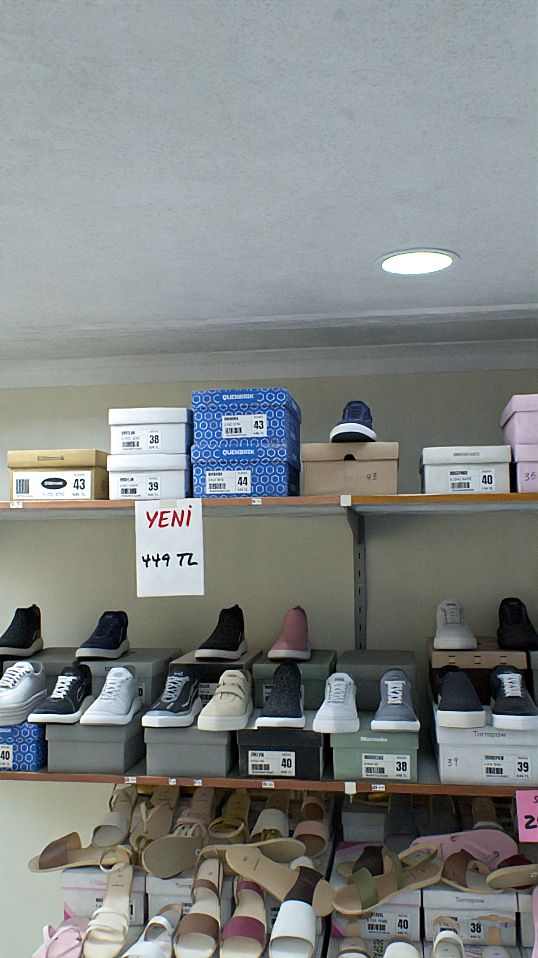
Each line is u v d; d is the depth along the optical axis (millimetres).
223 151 1242
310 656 2283
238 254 1686
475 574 2456
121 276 1818
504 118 1153
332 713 1847
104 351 2523
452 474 1913
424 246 1650
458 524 2472
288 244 1632
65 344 2430
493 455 1900
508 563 2445
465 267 1779
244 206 1446
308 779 1901
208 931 1851
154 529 1961
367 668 2108
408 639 2471
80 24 936
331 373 2547
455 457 1911
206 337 2363
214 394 2000
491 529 2458
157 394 2628
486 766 1844
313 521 2533
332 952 1883
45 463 2061
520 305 2054
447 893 1922
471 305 2066
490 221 1524
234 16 924
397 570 2488
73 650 2455
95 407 2653
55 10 911
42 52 988
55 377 2665
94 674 2206
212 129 1176
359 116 1144
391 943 1894
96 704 1967
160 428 2030
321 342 2434
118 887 1987
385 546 2498
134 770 1997
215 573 2564
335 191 1388
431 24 942
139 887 2021
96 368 2637
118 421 2041
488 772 1843
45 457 2062
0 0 893
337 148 1236
